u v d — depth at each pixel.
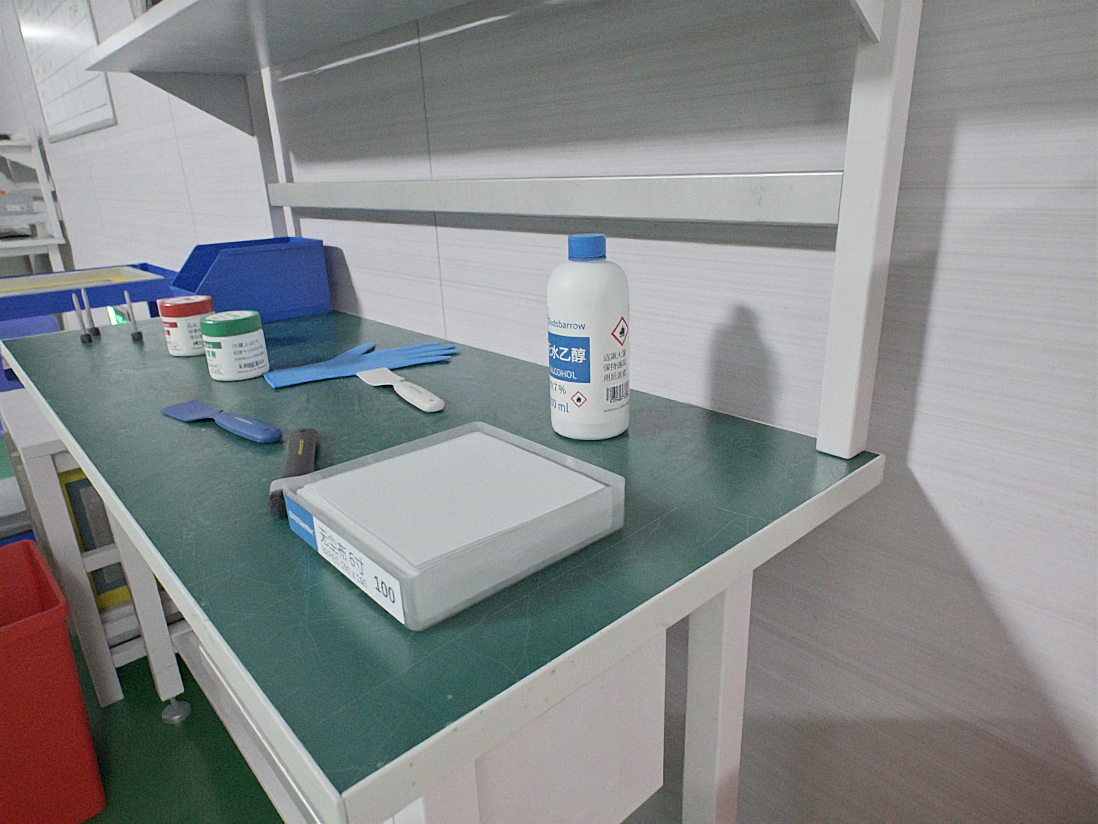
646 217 0.658
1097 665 0.513
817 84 0.557
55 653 1.044
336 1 0.730
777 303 0.631
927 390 0.553
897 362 0.565
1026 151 0.467
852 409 0.548
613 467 0.566
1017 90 0.462
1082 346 0.471
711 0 0.605
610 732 0.598
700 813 0.690
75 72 2.356
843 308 0.533
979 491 0.543
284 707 0.324
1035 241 0.475
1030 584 0.533
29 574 1.236
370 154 1.089
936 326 0.536
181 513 0.517
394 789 0.293
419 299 1.089
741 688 0.650
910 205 0.528
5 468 2.605
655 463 0.571
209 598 0.411
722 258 0.662
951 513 0.563
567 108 0.760
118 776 1.234
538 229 0.844
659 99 0.670
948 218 0.511
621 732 0.610
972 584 0.565
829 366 0.553
